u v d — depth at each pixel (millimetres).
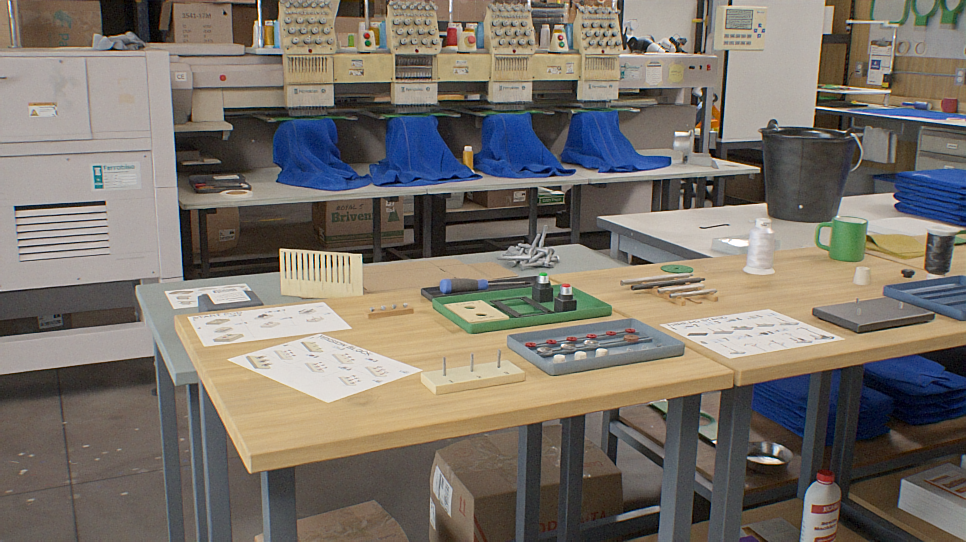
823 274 2169
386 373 1515
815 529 2234
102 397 3747
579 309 1863
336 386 1457
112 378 3946
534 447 2122
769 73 6241
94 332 3606
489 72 4622
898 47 6776
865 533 2827
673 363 1582
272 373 1506
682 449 1598
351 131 4729
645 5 7187
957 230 2075
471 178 4350
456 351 1623
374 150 4802
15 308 4135
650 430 2989
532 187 4652
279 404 1387
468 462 2575
